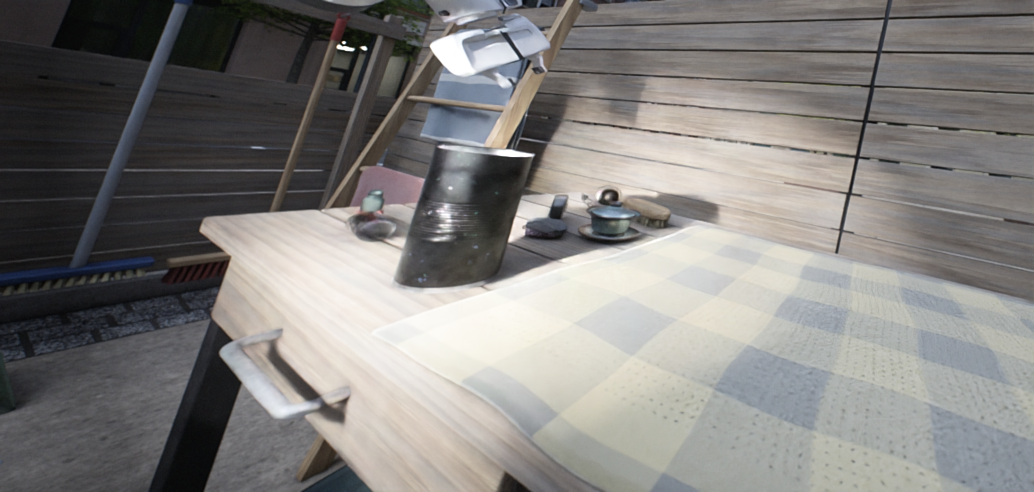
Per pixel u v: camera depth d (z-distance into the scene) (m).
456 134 1.199
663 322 0.369
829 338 0.384
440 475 0.256
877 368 0.339
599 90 1.324
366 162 1.209
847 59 0.980
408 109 1.286
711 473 0.205
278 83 1.484
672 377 0.285
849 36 0.988
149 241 1.286
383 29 1.639
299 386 0.349
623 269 0.499
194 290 1.387
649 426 0.232
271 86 1.469
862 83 0.952
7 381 0.846
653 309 0.394
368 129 1.768
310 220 0.528
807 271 0.607
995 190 0.794
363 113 1.649
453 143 1.218
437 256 0.370
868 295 0.532
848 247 0.892
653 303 0.409
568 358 0.290
